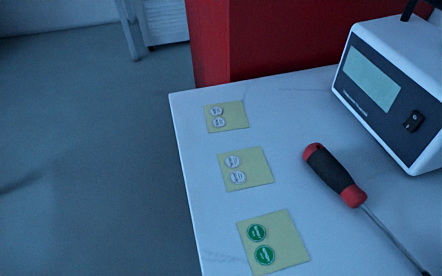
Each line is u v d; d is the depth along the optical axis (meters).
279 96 0.523
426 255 0.332
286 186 0.398
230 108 0.505
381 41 0.387
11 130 1.757
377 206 0.374
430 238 0.345
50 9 2.431
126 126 1.751
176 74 2.084
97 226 1.329
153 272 1.188
